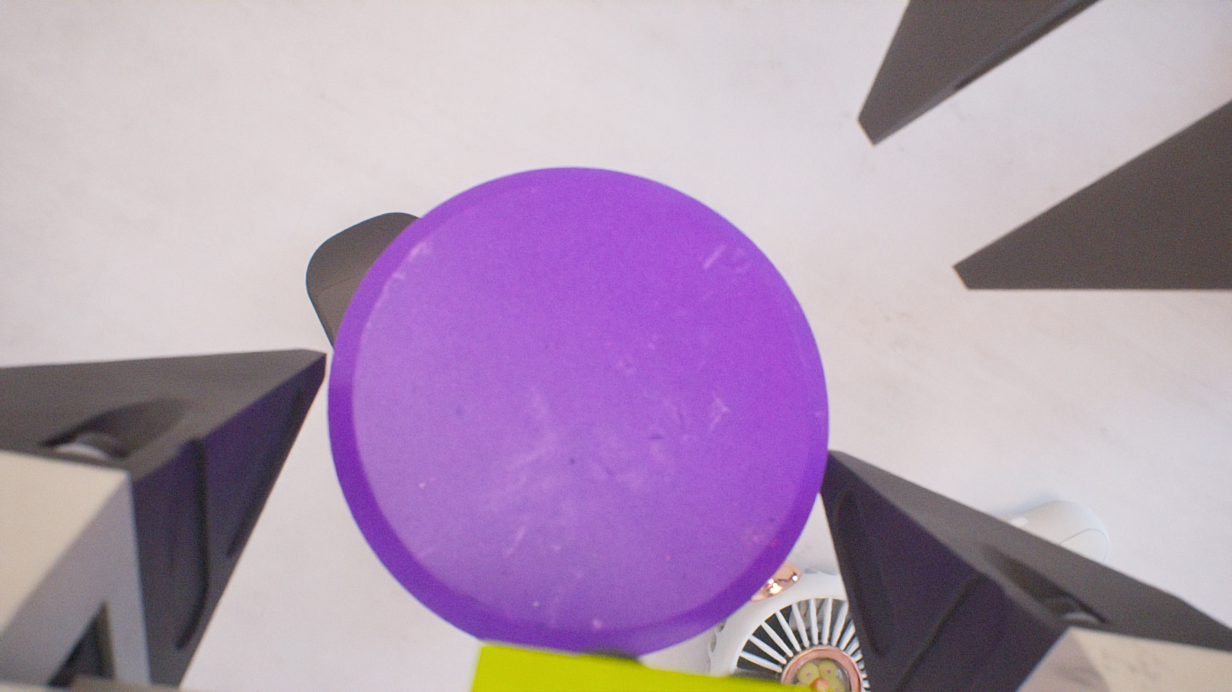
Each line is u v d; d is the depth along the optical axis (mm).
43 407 78
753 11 362
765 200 364
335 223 346
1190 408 387
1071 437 381
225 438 86
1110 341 382
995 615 89
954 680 93
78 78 335
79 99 335
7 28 332
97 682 64
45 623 56
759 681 51
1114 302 382
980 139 374
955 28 95
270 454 109
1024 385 378
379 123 347
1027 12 90
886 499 116
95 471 63
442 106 350
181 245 340
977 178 374
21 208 334
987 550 102
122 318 339
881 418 372
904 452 373
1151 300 384
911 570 106
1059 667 77
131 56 337
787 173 365
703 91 361
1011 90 375
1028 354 378
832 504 133
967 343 375
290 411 115
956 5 95
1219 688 74
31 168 334
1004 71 374
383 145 348
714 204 362
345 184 347
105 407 81
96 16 335
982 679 87
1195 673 75
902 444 373
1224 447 389
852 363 370
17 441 68
